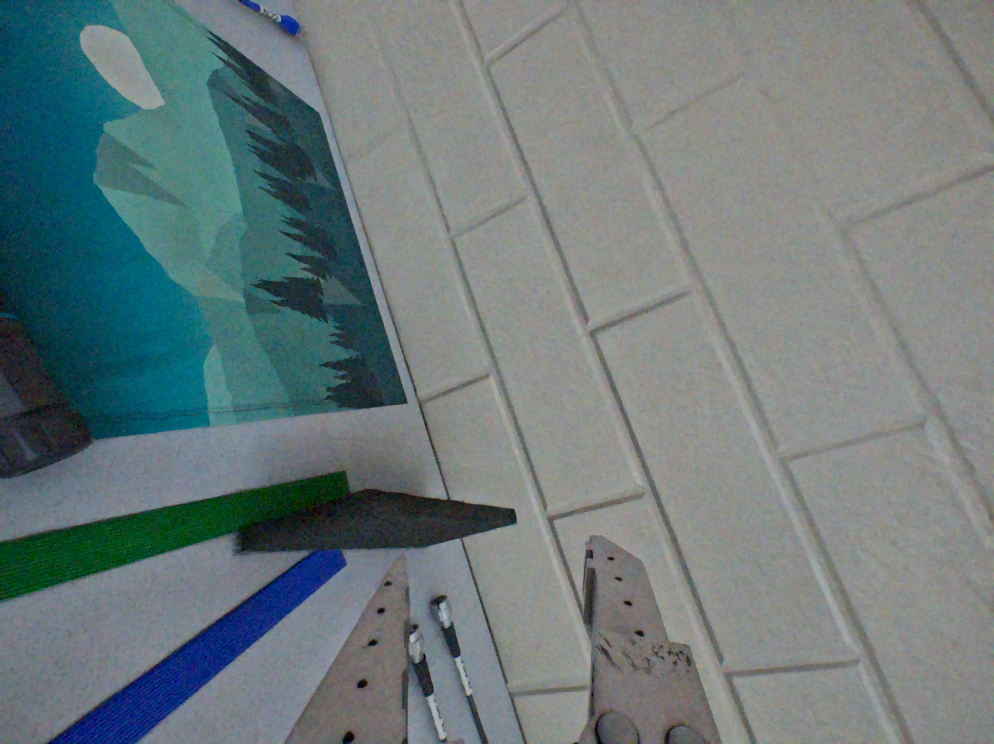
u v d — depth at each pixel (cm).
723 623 32.8
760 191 32.5
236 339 25.0
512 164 40.6
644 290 35.6
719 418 33.2
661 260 35.1
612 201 36.8
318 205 37.6
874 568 29.2
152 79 26.6
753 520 32.1
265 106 36.1
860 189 30.0
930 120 28.6
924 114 28.8
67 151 20.5
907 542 28.6
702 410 33.7
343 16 49.5
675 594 34.1
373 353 36.7
